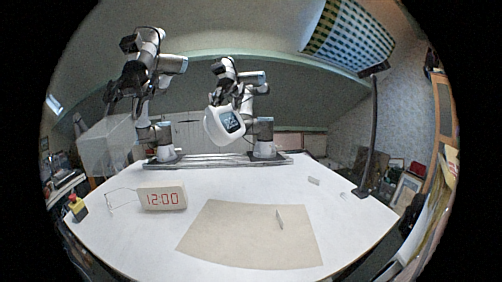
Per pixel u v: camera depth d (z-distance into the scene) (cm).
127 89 16.8
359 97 183.6
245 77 52.6
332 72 124.7
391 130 128.1
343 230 22.5
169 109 192.9
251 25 85.8
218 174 57.0
